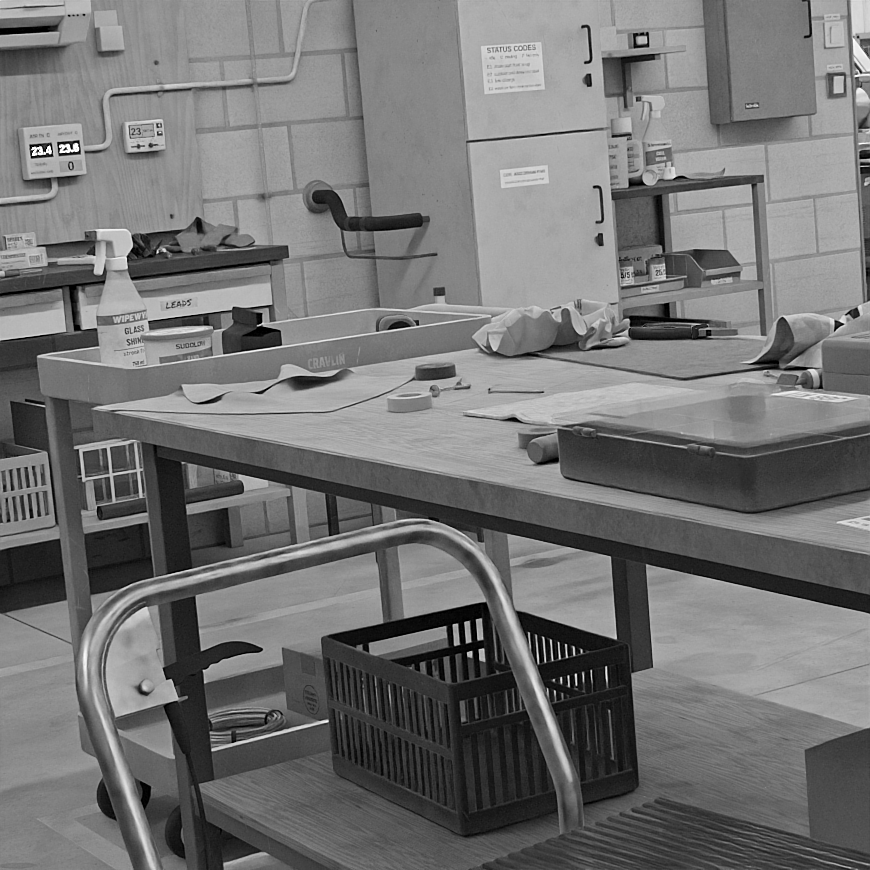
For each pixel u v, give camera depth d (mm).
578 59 6062
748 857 1600
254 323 3570
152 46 6016
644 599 3757
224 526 6273
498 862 1636
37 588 5922
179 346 3519
